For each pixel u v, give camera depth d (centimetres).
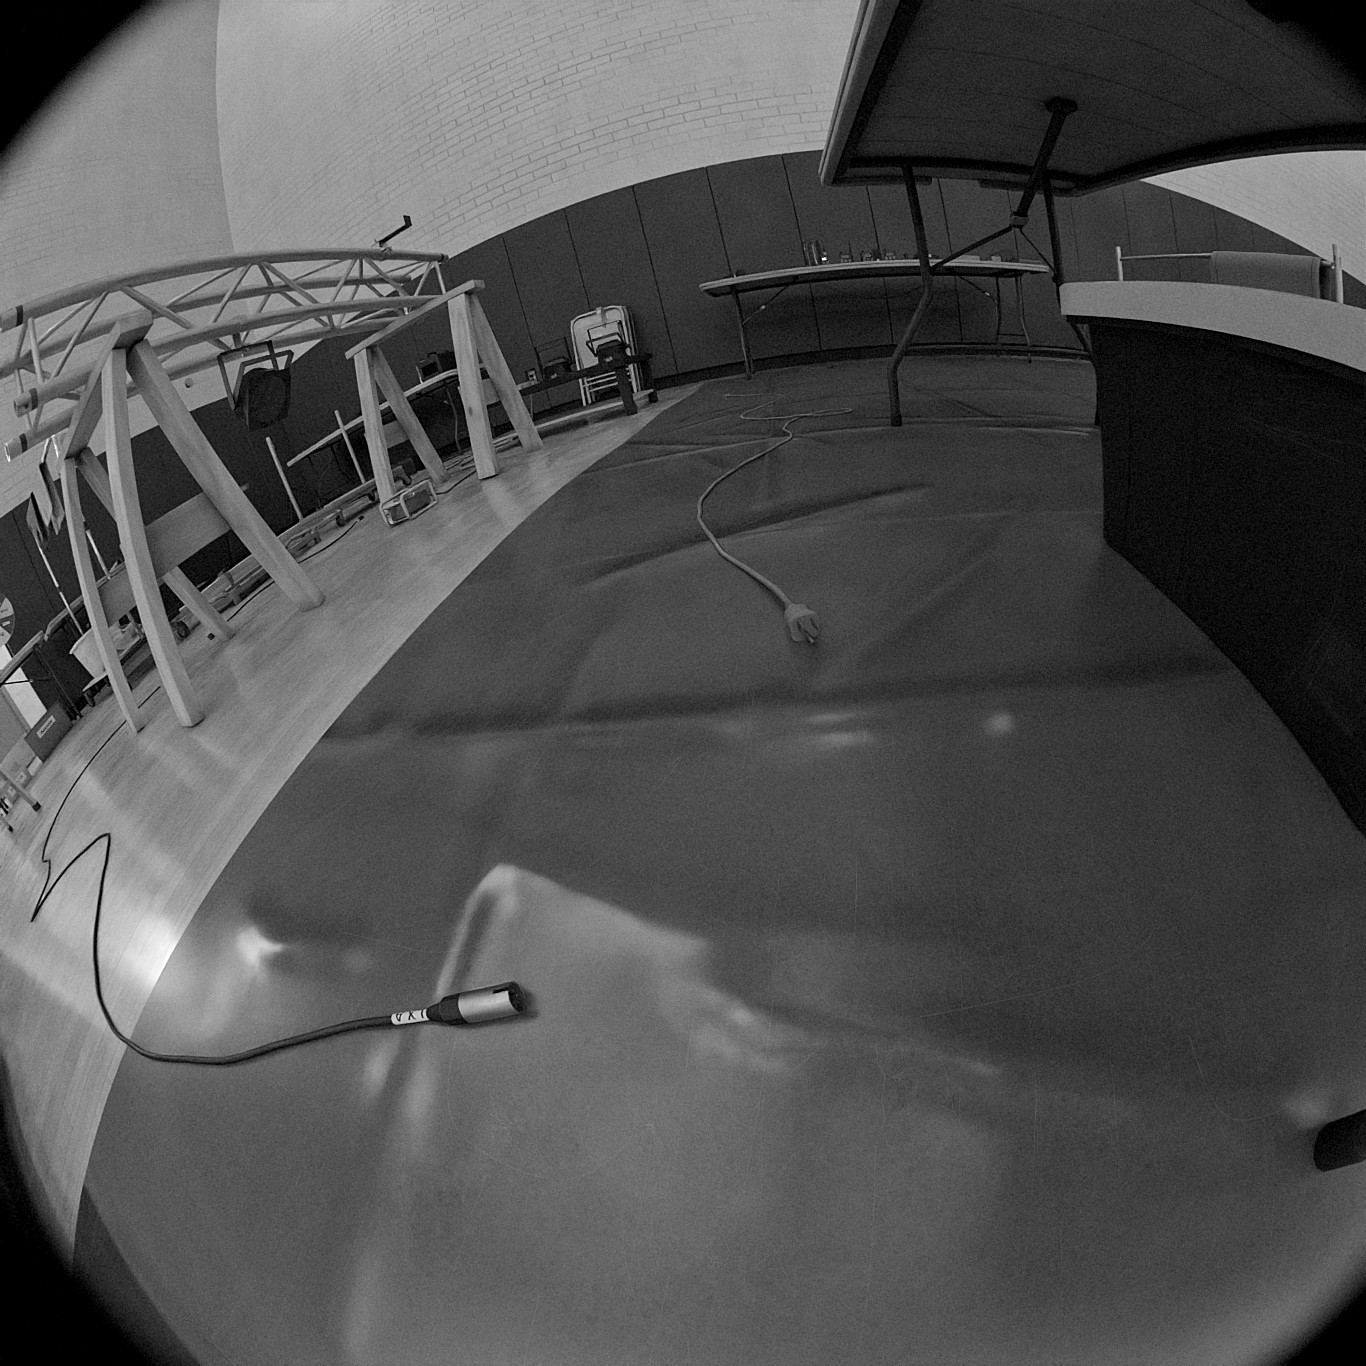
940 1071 16.8
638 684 45.1
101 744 88.9
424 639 65.2
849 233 285.7
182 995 22.0
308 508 470.4
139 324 35.1
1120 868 21.5
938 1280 8.8
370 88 166.1
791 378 267.6
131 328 33.6
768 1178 14.6
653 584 61.4
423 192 265.5
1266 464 19.8
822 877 26.7
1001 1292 7.3
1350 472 11.8
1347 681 15.6
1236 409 20.9
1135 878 20.7
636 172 268.0
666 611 55.0
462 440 435.1
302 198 239.3
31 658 140.5
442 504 165.2
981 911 22.6
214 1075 16.9
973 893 23.5
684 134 242.7
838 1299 9.2
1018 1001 18.2
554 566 75.0
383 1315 6.8
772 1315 9.0
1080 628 38.4
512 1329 8.0
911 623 44.2
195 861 36.1
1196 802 22.4
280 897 31.1
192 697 65.8
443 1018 21.6
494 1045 21.2
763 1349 7.5
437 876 31.4
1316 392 12.3
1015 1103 14.4
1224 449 24.1
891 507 67.7
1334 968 9.9
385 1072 19.6
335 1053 20.2
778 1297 9.7
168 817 44.2
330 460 444.9
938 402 138.3
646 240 306.0
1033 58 20.4
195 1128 12.7
